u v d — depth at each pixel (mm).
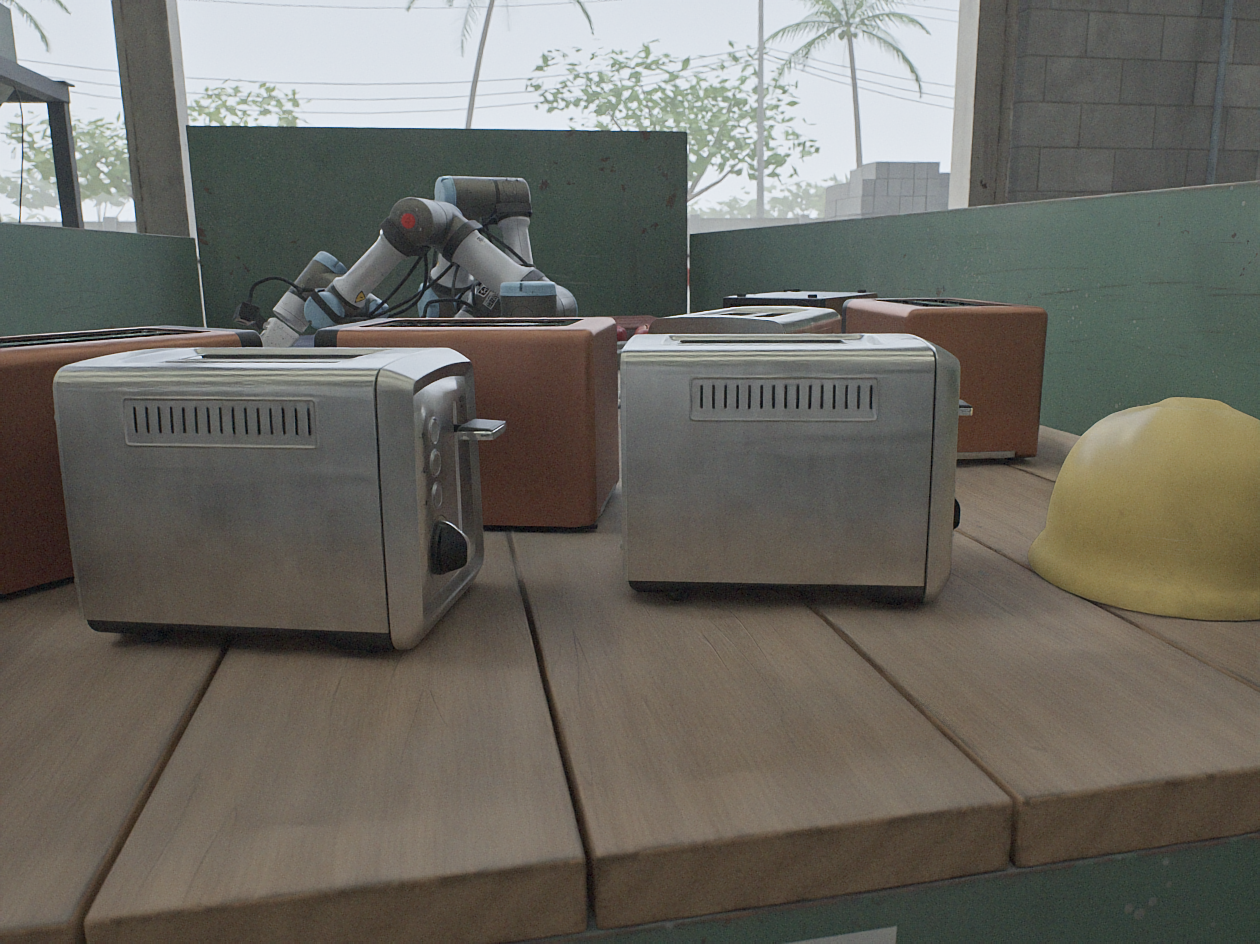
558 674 618
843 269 2200
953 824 465
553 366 896
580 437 908
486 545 896
